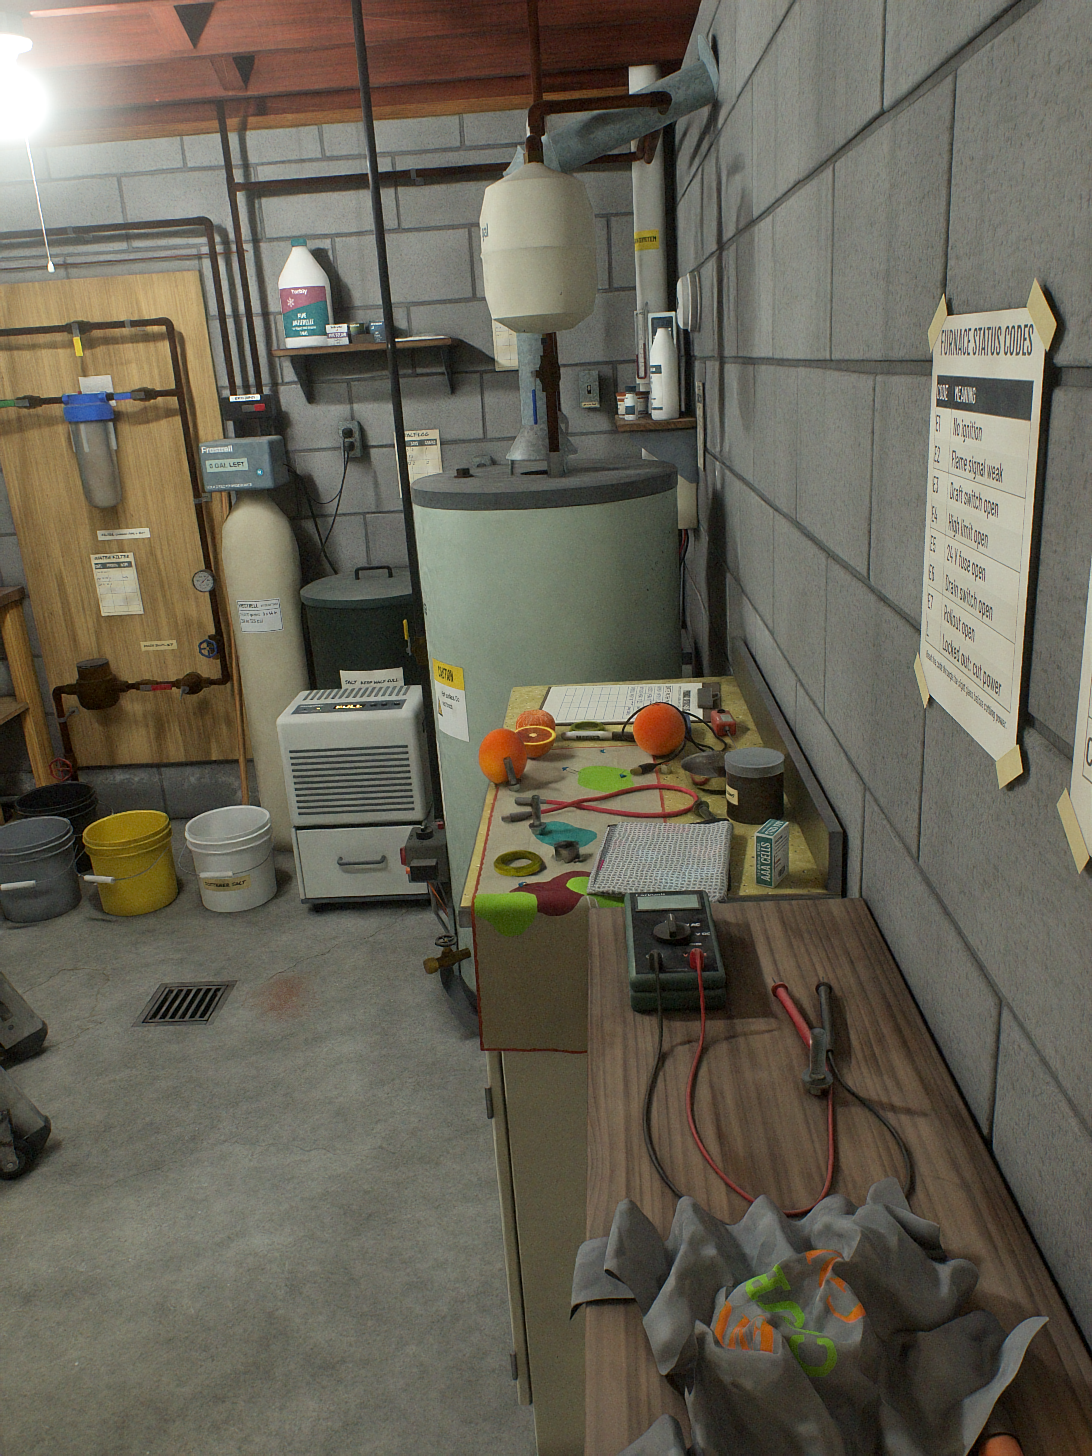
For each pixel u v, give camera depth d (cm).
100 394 335.1
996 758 73.5
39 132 338.8
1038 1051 71.0
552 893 129.4
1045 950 67.7
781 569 161.0
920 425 88.5
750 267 177.1
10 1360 177.6
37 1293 190.4
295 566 338.8
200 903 328.4
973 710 77.7
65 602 367.1
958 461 78.4
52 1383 173.0
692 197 267.6
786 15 139.3
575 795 158.3
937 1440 57.7
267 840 324.0
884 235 96.7
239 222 319.5
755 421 180.2
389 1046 253.1
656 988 95.1
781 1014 96.8
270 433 338.5
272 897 329.1
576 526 213.4
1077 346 59.3
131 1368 174.7
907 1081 87.1
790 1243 69.1
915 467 90.4
